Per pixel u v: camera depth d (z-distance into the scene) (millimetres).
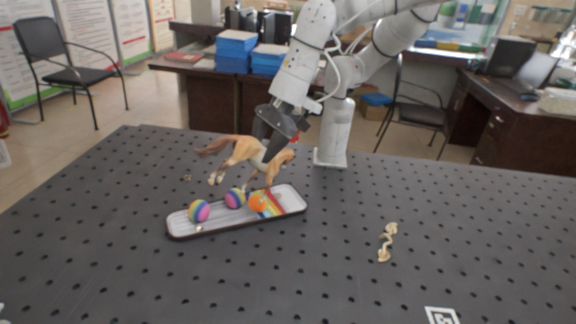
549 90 2290
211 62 2528
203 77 2505
